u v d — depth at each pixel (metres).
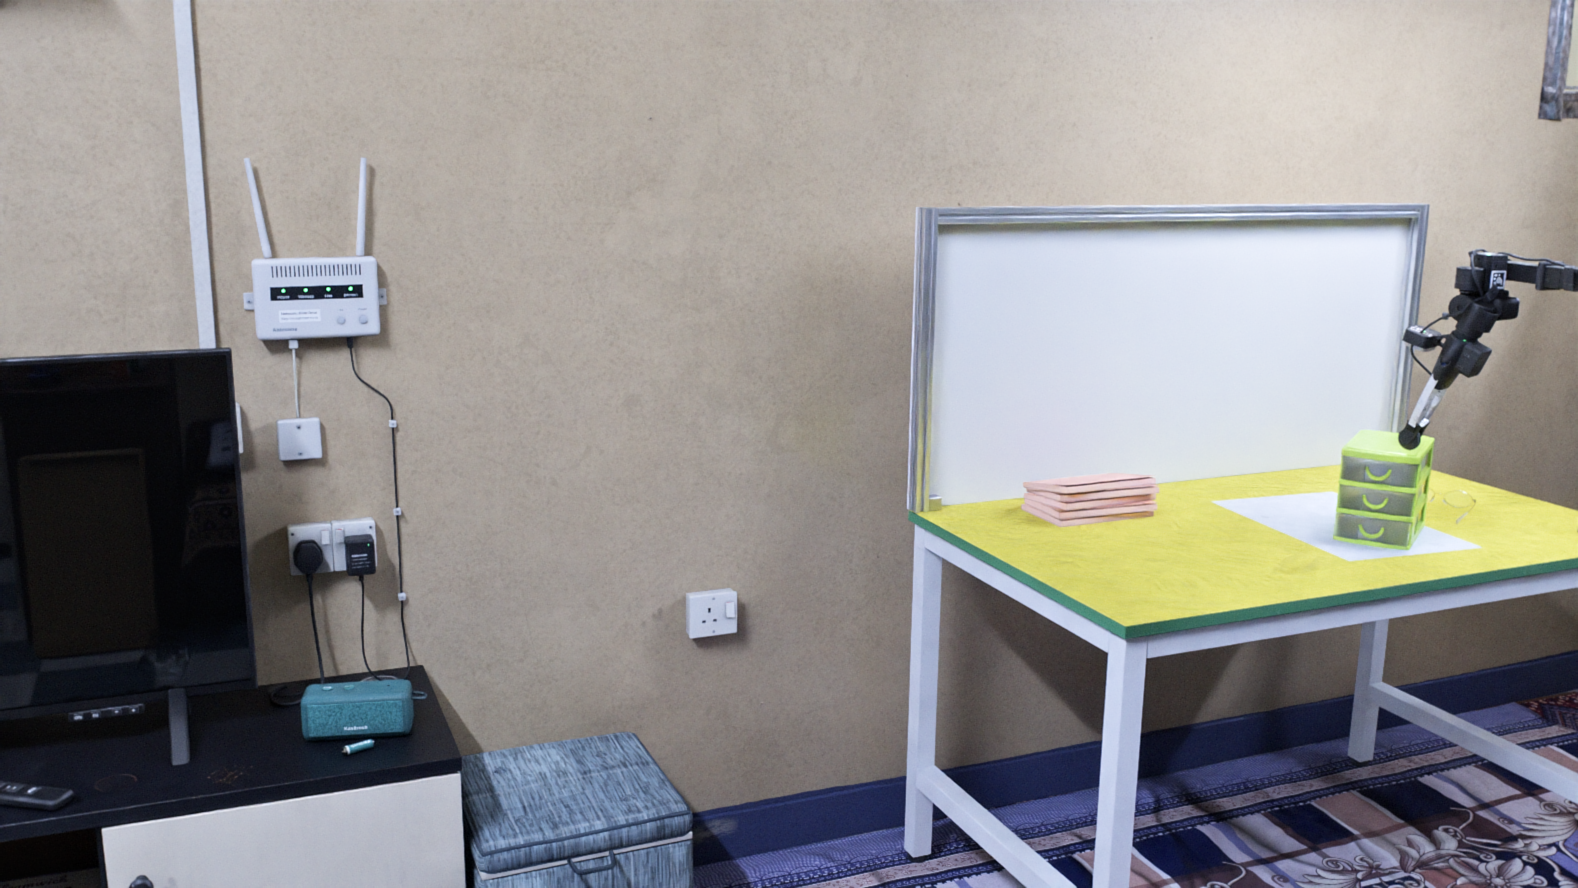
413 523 2.520
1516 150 3.361
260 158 2.295
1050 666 3.141
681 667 2.787
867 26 2.655
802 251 2.700
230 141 2.273
